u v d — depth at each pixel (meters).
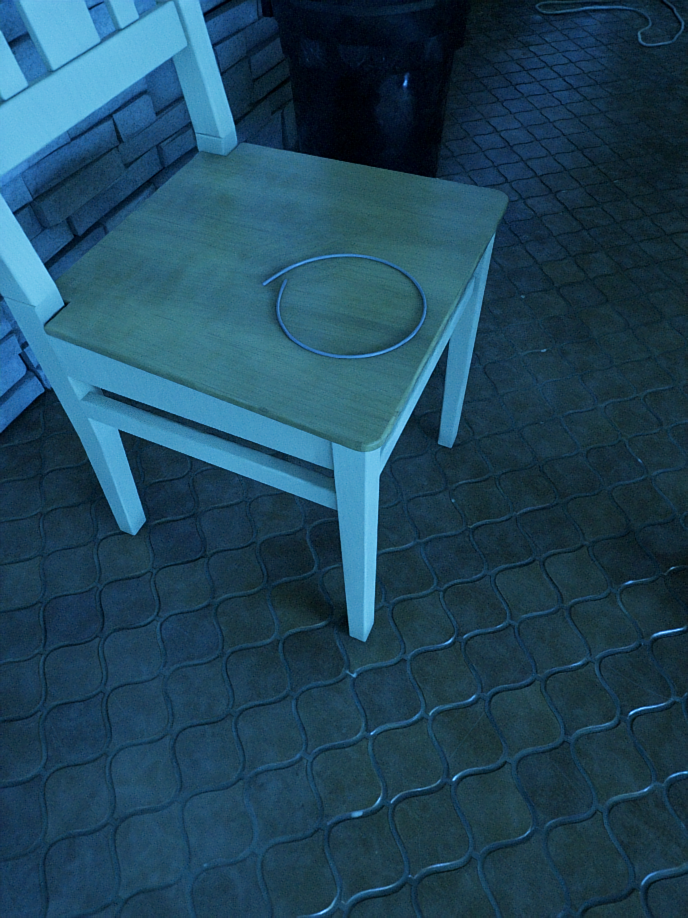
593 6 2.287
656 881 0.720
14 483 1.077
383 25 1.056
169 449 1.113
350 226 0.718
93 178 1.114
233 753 0.812
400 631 0.903
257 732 0.826
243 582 0.956
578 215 1.507
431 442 1.107
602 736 0.813
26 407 1.181
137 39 0.664
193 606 0.934
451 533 0.999
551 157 1.669
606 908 0.706
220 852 0.747
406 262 0.676
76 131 1.051
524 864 0.733
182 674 0.875
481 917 0.704
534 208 1.529
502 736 0.817
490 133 1.755
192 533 1.009
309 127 1.272
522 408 1.149
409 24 1.063
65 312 0.641
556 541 0.984
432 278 0.659
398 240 0.700
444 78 1.214
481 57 2.051
